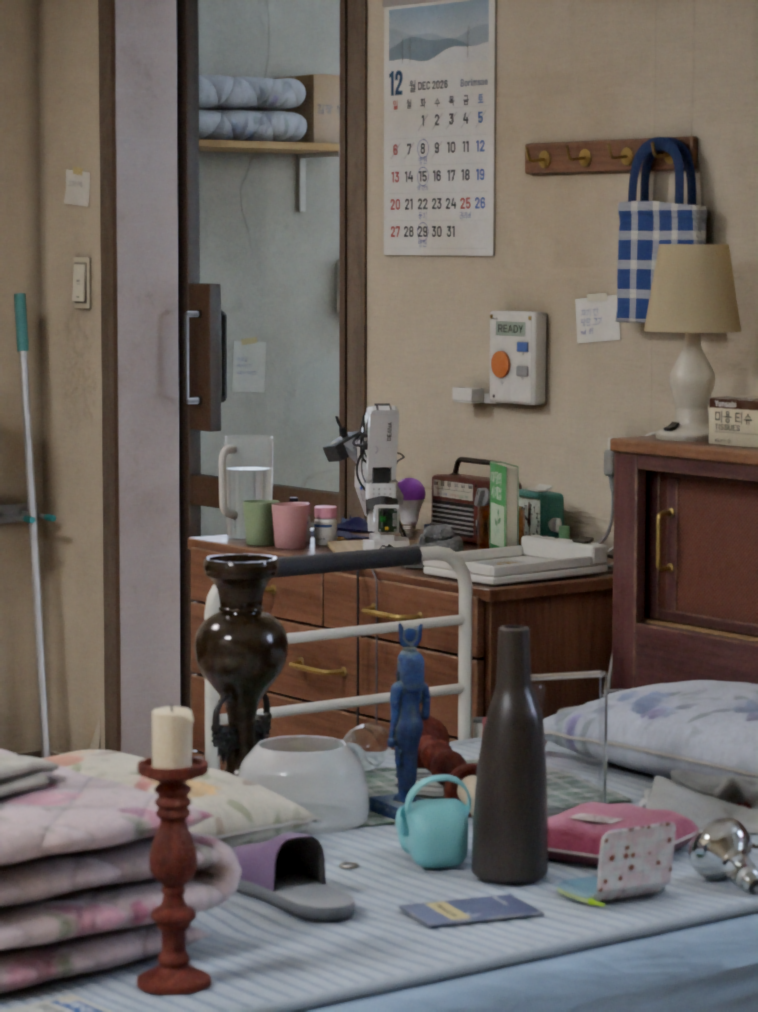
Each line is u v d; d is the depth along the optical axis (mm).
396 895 2992
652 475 4214
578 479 4662
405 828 3197
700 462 4065
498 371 4758
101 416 5992
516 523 4467
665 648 4155
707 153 4350
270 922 2873
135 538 5965
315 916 2863
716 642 4060
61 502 6164
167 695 6053
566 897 2978
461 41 4848
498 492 4499
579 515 4666
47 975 2587
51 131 6099
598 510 4624
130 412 5930
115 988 2614
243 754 3534
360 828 3331
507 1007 2696
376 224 5102
